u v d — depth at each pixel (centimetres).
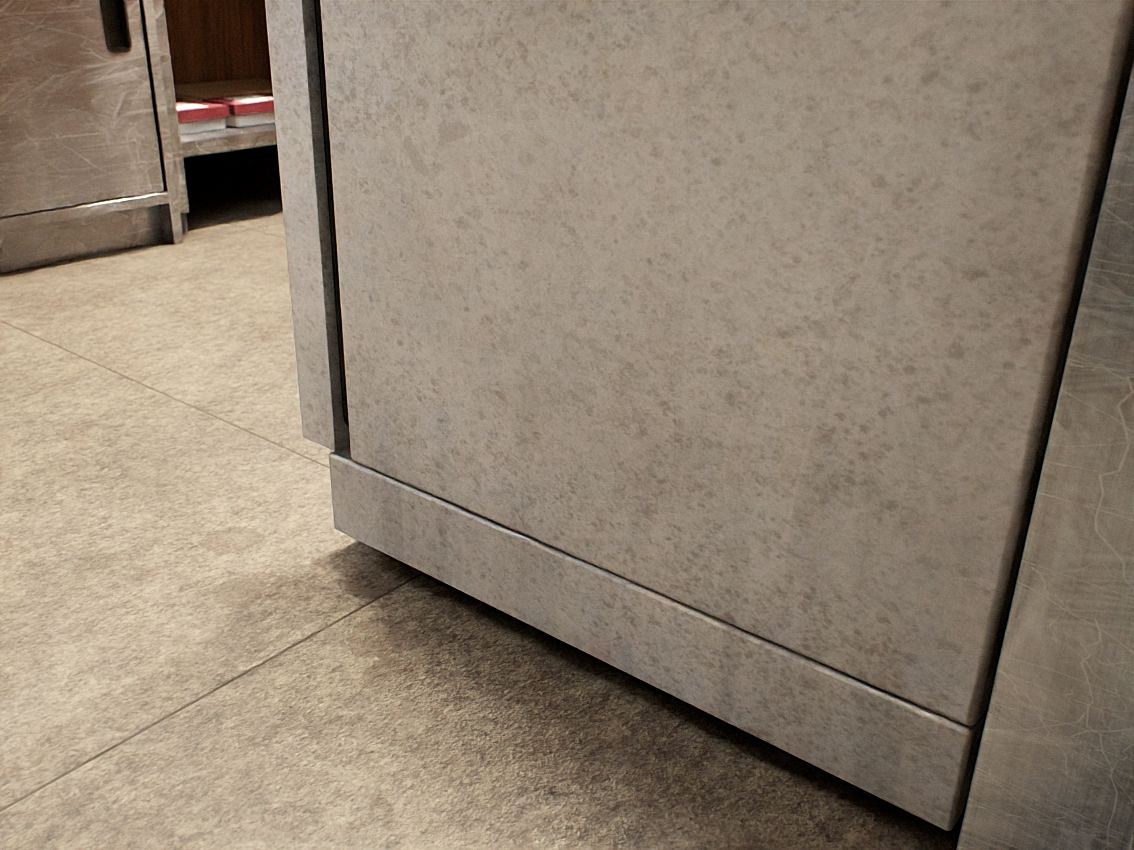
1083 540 49.0
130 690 81.5
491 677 84.0
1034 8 49.0
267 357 148.1
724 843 68.8
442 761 75.2
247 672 83.8
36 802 70.7
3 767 73.6
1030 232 52.1
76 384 137.4
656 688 83.2
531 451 78.9
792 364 62.7
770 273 61.8
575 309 72.0
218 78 268.5
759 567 68.9
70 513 106.4
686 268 65.3
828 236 58.8
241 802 71.1
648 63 62.6
